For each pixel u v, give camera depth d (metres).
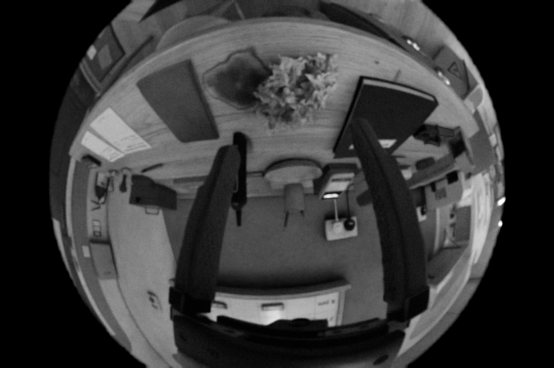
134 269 0.564
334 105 0.188
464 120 0.111
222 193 0.088
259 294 0.516
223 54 0.105
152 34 0.309
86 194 0.411
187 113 0.166
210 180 0.086
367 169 0.067
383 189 0.052
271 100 0.123
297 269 0.609
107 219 0.646
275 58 0.118
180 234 0.650
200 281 0.055
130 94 0.105
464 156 0.143
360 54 0.101
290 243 0.643
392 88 0.121
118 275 0.517
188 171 0.397
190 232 0.068
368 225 0.651
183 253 0.061
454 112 0.115
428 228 0.613
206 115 0.179
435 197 0.543
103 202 0.587
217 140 0.261
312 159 0.374
